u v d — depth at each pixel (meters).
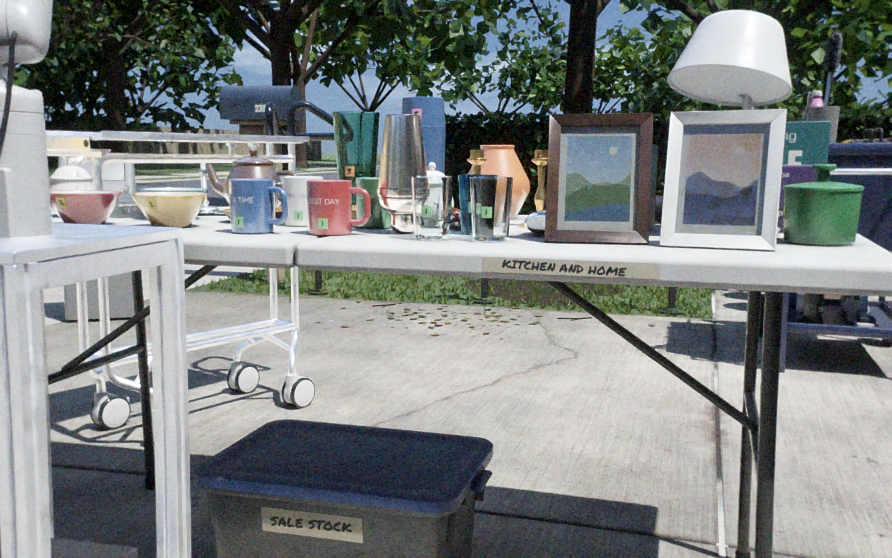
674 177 1.422
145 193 1.747
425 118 1.961
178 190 1.844
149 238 1.385
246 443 1.886
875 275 1.229
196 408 3.143
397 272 1.425
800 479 2.521
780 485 2.472
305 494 1.651
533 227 1.577
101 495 2.380
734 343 4.232
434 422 2.980
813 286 1.252
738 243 1.378
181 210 1.677
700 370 3.713
